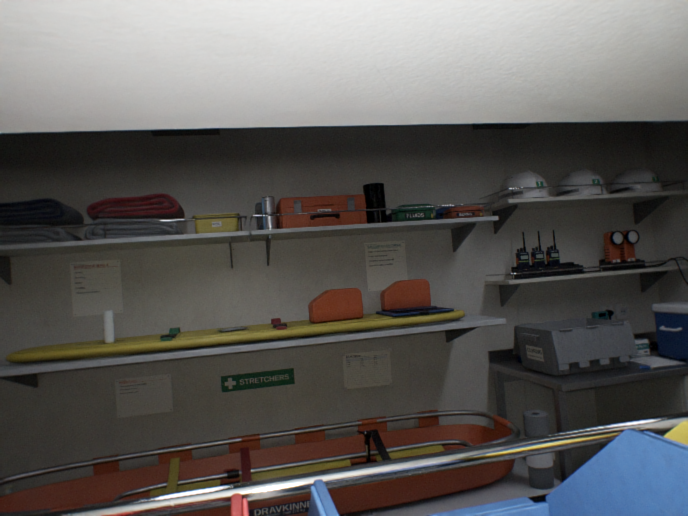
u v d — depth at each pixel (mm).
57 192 2274
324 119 305
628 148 2881
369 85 256
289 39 201
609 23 208
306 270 2480
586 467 255
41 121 269
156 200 2084
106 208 2044
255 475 2183
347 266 2522
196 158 2403
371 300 2537
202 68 221
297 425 2434
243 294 2415
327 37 202
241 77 234
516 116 331
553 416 2704
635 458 222
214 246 2399
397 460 331
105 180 2317
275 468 2217
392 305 2364
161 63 213
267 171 2466
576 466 2717
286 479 315
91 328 2274
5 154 2239
